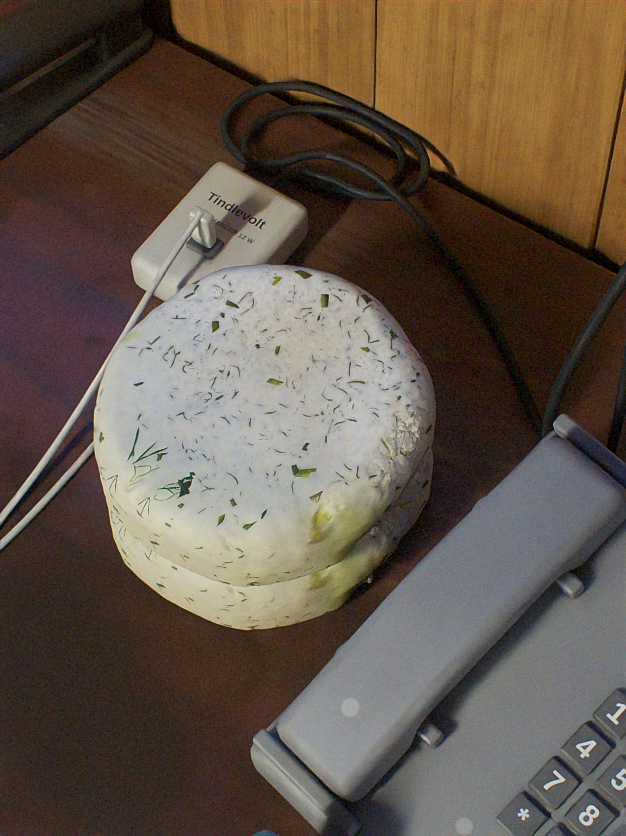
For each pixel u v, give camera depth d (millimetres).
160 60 1062
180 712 858
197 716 857
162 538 823
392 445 825
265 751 815
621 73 884
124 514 834
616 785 784
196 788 839
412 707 783
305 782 806
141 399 837
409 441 830
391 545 867
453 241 993
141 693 863
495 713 809
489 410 939
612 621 812
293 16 1005
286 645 874
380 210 1004
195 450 824
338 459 820
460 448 928
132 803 836
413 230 997
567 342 959
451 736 810
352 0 964
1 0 1088
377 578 891
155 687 865
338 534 821
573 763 795
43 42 997
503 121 963
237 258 957
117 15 1025
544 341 959
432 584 794
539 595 798
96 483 921
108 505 875
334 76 1023
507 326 964
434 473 920
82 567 897
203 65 1059
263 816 832
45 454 919
